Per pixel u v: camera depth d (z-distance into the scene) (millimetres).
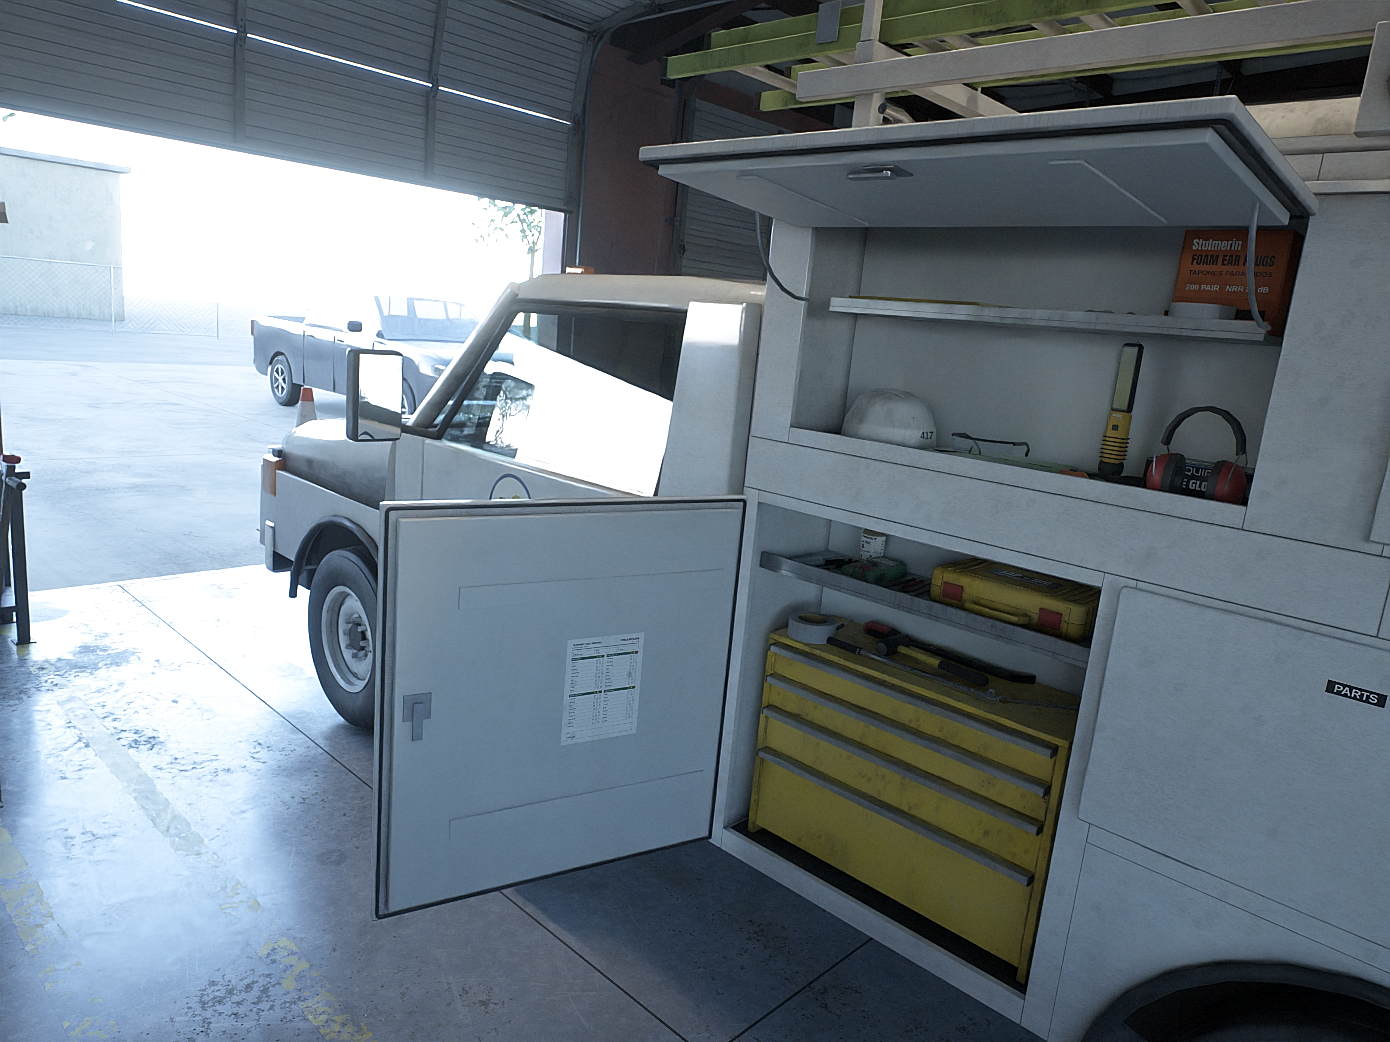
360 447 3900
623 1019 2567
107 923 2760
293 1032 2419
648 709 2312
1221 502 1660
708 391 2500
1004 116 1309
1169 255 2007
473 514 1990
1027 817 2033
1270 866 1620
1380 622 1510
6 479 3129
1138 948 1818
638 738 2316
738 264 8745
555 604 2115
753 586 2477
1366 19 1464
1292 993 1773
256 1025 2431
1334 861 1553
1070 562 1844
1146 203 1488
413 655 1971
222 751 3830
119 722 3997
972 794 2115
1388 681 1481
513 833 2193
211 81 5321
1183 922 1756
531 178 6959
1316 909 1578
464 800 2108
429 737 2031
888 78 2042
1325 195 1512
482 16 6305
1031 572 2234
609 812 2321
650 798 2377
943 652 2386
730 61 2417
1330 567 1547
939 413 2412
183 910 2847
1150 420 2062
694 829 2475
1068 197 1523
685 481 2587
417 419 3606
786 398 2297
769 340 2318
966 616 2069
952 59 1938
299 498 4286
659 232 7858
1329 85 8238
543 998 2618
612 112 7391
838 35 2190
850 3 7836
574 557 2114
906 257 2438
